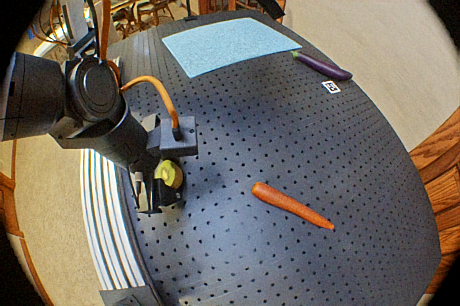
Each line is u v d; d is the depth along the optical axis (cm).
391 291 18.0
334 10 48.5
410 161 34.7
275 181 31.8
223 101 40.5
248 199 30.1
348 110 41.7
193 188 30.7
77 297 51.3
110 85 11.7
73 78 7.4
